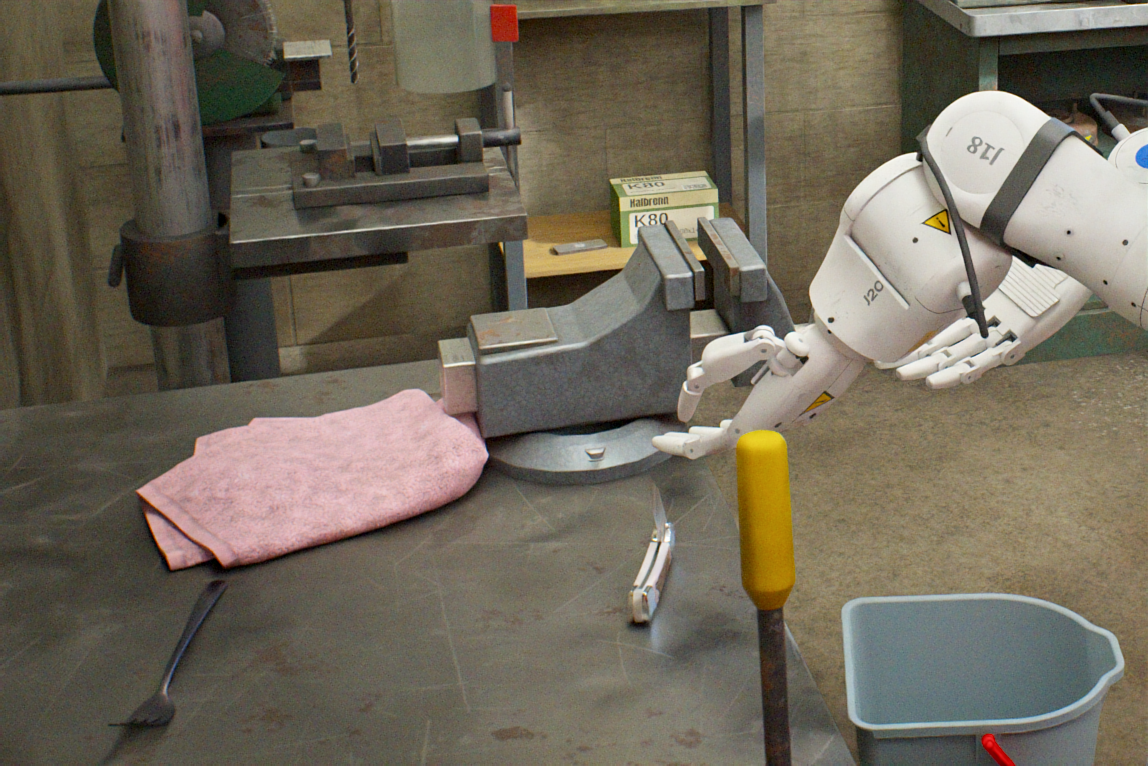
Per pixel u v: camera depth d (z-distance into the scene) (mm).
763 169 3728
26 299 2845
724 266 1525
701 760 1158
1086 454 3516
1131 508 3320
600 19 3917
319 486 1424
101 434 1562
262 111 2584
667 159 4064
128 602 1317
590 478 1496
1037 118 1157
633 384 1528
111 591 1330
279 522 1388
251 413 1605
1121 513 3302
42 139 3183
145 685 1222
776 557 934
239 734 1174
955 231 1146
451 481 1447
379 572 1362
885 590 3042
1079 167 1147
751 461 924
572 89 3944
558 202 4011
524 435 1515
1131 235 1132
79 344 3400
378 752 1159
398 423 1512
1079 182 1144
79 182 3631
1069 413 3683
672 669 1251
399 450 1472
